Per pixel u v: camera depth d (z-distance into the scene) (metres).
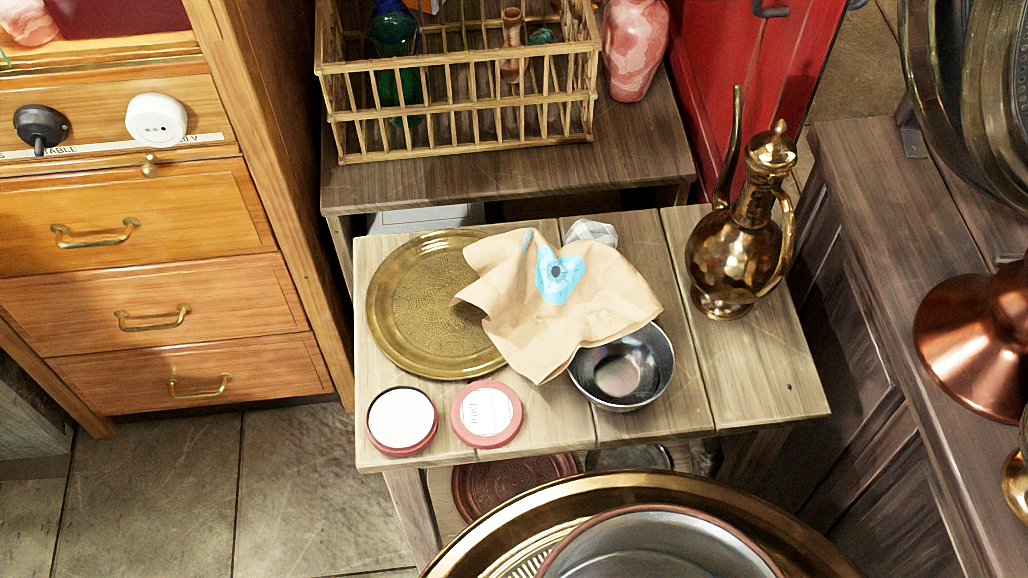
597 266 1.038
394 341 1.036
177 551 1.649
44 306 1.370
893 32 2.432
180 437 1.778
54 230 1.217
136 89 1.037
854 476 1.073
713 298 0.993
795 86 1.006
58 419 1.727
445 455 0.960
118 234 1.245
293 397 1.781
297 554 1.642
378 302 1.065
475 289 1.006
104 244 1.203
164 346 1.517
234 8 0.998
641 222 1.136
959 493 0.793
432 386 1.007
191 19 0.961
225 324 1.469
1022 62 0.821
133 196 1.183
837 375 1.098
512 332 1.032
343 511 1.687
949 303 0.862
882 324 0.909
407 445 0.948
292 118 1.295
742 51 1.145
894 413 0.955
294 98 1.328
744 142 1.155
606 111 1.414
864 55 2.377
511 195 1.329
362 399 0.999
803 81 1.001
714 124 1.299
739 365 1.017
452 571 0.947
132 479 1.730
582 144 1.375
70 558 1.644
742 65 1.151
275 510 1.690
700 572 0.948
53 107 1.046
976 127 0.864
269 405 1.798
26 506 1.702
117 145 1.108
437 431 0.976
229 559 1.642
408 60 1.199
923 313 0.874
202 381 1.620
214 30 0.972
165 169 1.151
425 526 1.200
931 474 0.901
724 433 0.990
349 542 1.654
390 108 1.275
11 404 1.567
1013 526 0.766
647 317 0.996
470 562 0.954
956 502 0.799
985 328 0.817
